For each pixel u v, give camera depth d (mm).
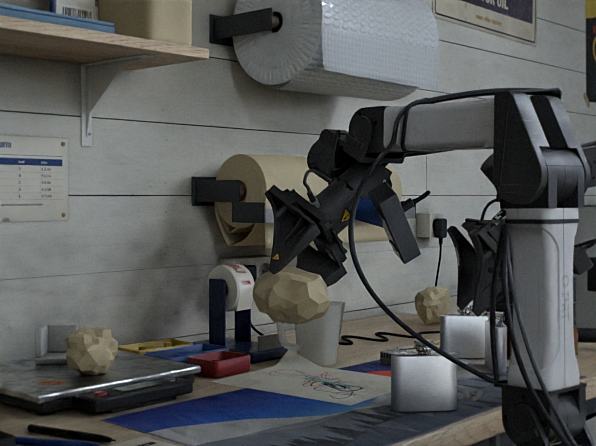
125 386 1329
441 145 1062
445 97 1098
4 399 1316
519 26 2829
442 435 1189
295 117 2072
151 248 1771
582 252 1266
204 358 1588
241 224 1797
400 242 1132
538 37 2926
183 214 1830
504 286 903
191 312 1851
